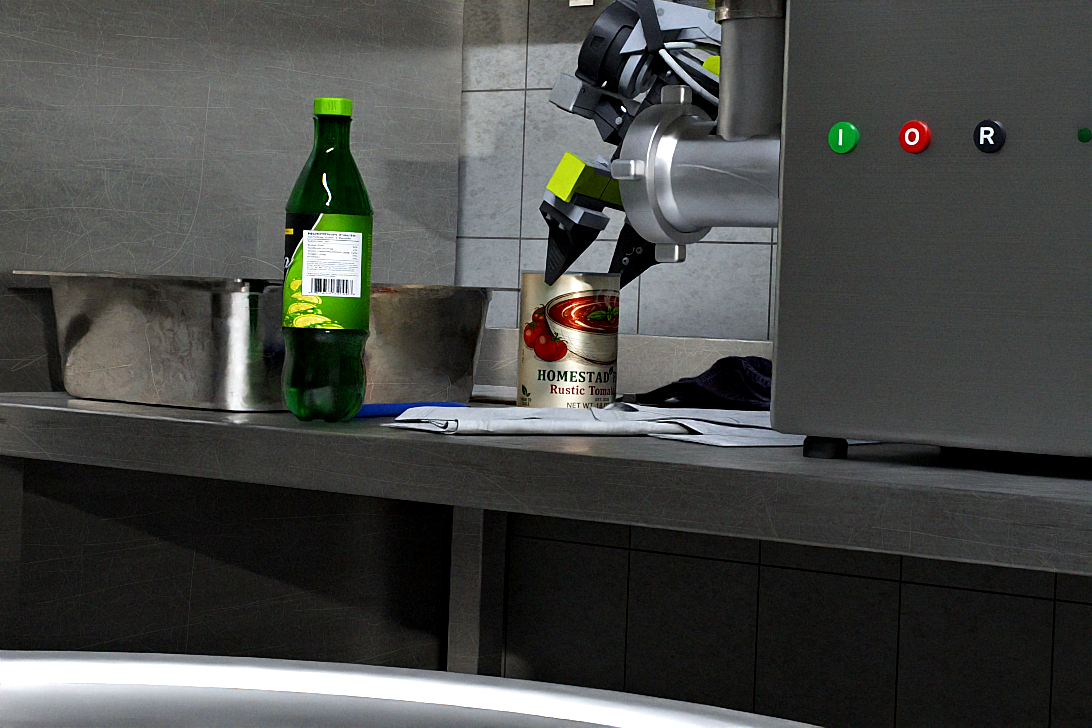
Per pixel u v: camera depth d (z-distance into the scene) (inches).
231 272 84.18
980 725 80.90
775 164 62.03
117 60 79.51
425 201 92.32
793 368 58.07
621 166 63.83
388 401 72.89
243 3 84.03
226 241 83.92
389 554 91.62
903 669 82.74
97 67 78.83
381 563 91.27
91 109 78.71
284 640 87.21
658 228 64.65
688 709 7.66
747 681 86.76
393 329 72.52
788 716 85.67
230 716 8.12
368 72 89.38
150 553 81.74
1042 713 79.47
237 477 63.61
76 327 72.25
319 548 88.47
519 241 93.37
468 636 91.16
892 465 56.62
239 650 85.39
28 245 76.87
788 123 58.15
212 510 83.99
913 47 56.00
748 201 62.82
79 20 78.12
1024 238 54.22
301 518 87.63
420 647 93.34
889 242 56.40
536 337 72.58
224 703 8.13
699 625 88.08
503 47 93.87
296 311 65.19
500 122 93.96
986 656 80.75
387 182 90.52
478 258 94.67
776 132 62.51
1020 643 79.97
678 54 71.05
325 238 64.89
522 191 93.28
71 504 78.83
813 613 85.01
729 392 81.72
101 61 78.96
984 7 54.84
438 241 93.05
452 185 93.57
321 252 64.90
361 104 89.15
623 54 71.35
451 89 93.24
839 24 57.25
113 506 80.30
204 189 82.95
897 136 56.27
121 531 80.64
